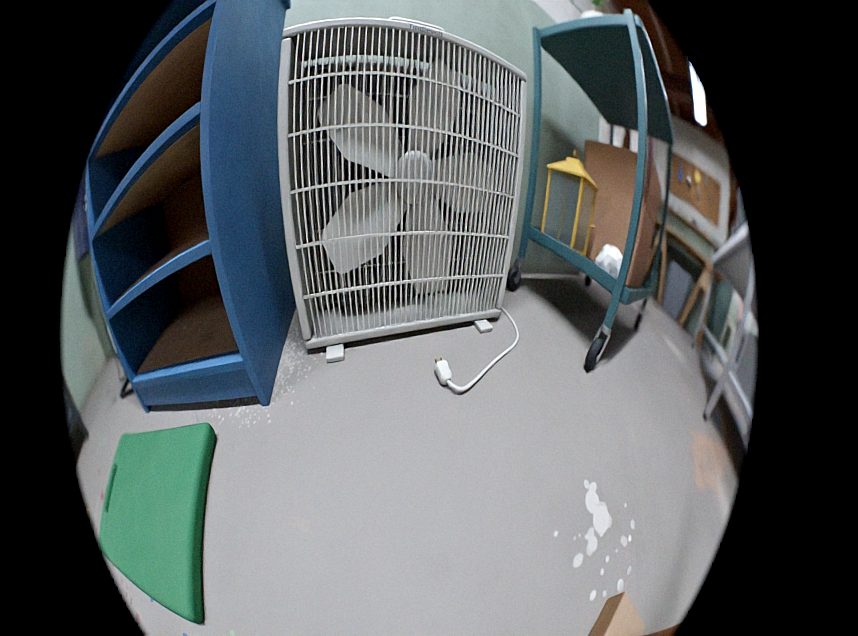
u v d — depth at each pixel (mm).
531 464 259
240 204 227
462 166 371
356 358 423
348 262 400
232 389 278
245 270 260
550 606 111
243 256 252
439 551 188
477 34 349
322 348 440
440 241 396
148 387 183
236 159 192
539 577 143
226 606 78
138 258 166
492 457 275
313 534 188
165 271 145
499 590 145
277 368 380
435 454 283
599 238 517
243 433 265
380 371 400
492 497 232
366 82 287
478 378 381
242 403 308
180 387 228
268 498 205
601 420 293
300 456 261
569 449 265
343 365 406
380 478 254
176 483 129
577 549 150
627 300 297
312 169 345
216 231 172
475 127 386
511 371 407
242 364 264
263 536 167
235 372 268
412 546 193
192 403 272
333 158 351
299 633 98
